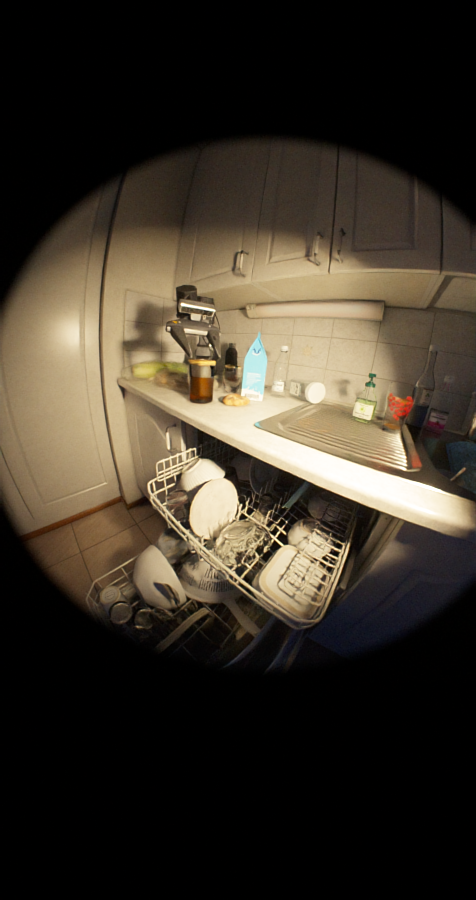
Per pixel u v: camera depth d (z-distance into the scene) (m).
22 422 0.548
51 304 0.545
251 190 0.554
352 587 0.317
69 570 0.548
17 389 0.515
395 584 0.253
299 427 0.487
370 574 0.281
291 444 0.370
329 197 0.418
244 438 0.375
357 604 0.303
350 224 0.412
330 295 0.675
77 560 0.608
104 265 0.661
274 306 0.876
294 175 0.450
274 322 0.974
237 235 0.633
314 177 0.420
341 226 0.427
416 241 0.337
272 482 0.644
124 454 0.948
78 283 0.602
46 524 0.676
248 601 0.489
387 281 0.459
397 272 0.397
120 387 0.860
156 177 0.599
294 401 0.752
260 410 0.576
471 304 0.426
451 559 0.197
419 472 0.289
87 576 0.558
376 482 0.263
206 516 0.414
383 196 0.340
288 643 0.236
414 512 0.208
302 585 0.272
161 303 0.905
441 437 0.487
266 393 0.847
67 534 0.713
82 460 0.800
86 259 0.590
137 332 0.851
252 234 0.595
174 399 0.586
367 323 0.721
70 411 0.720
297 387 0.767
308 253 0.504
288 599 0.245
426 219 0.304
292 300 0.813
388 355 0.698
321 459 0.322
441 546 0.207
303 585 0.253
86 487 0.830
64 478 0.728
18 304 0.441
